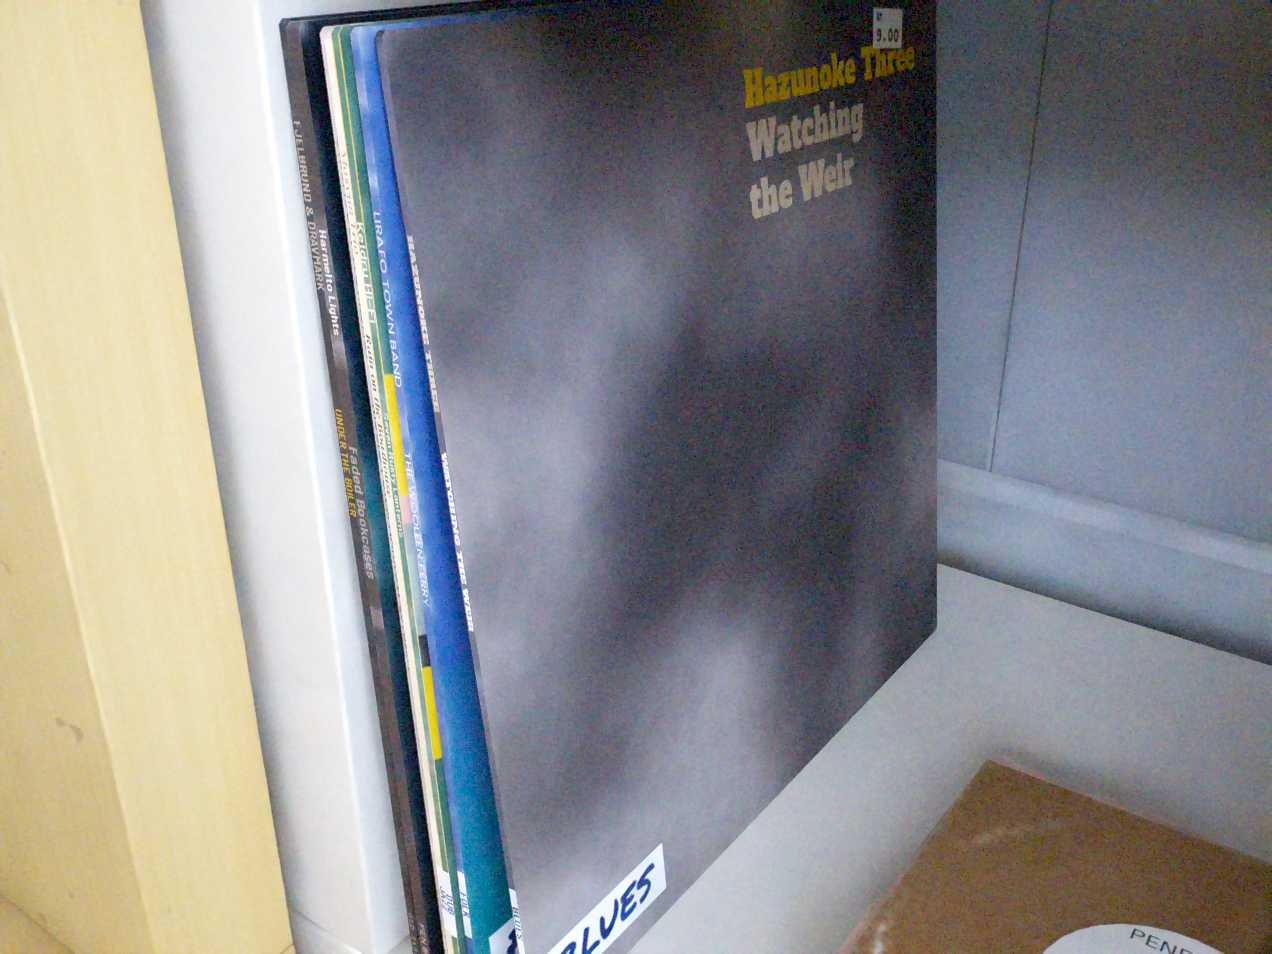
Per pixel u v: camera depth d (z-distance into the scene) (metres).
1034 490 0.746
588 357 0.370
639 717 0.422
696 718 0.453
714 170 0.409
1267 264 0.632
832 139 0.470
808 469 0.494
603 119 0.360
